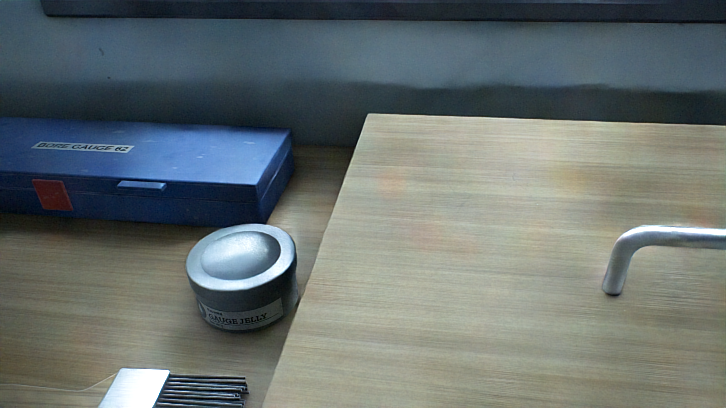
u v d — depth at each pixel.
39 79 0.619
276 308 0.364
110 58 0.591
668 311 0.267
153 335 0.364
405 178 0.384
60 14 0.545
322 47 0.548
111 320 0.377
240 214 0.455
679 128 0.438
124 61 0.590
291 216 0.480
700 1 0.453
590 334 0.256
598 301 0.274
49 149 0.501
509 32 0.512
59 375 0.338
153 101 0.612
